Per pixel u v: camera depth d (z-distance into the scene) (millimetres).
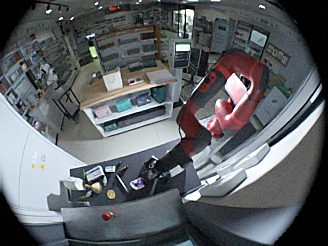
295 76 1395
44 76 1286
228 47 4025
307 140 60
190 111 470
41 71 964
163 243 200
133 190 601
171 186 613
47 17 1209
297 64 1136
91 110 1440
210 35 4496
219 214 112
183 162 400
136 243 199
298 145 85
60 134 1919
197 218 177
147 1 4395
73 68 3790
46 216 268
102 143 1804
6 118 220
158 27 2031
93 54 4500
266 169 149
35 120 1343
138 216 285
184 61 1492
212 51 4144
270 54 2106
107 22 5212
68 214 246
